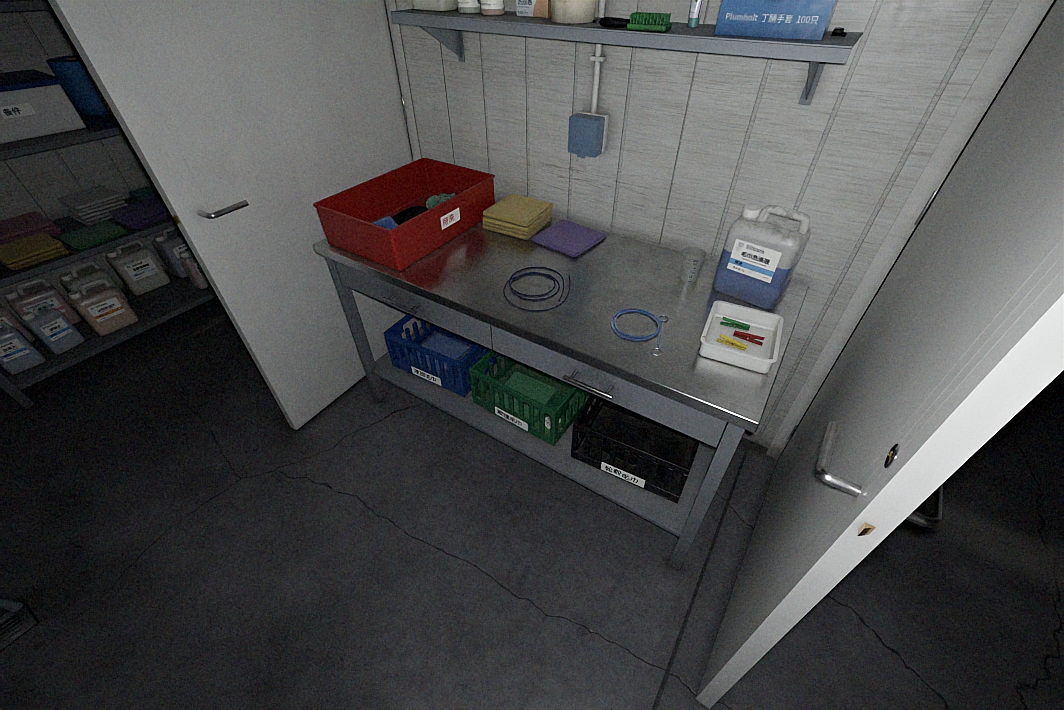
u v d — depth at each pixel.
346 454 1.967
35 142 1.918
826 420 1.242
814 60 0.981
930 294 0.810
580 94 1.524
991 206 0.708
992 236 0.642
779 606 0.869
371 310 2.201
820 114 1.217
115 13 1.138
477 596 1.537
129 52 1.181
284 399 1.942
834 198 1.304
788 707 1.318
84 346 2.318
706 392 1.104
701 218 1.537
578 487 1.842
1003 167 0.742
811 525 0.890
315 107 1.635
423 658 1.406
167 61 1.249
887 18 1.059
